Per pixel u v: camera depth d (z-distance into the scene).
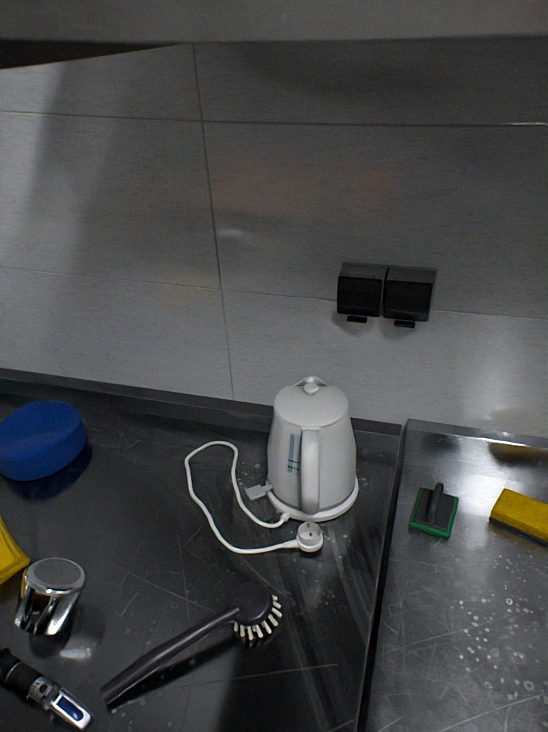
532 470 1.127
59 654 0.889
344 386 1.164
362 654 0.866
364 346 1.093
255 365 1.193
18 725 0.818
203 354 1.212
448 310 1.005
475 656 0.891
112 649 0.889
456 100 0.815
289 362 1.164
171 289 1.133
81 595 0.907
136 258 1.111
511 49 0.768
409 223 0.931
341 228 0.965
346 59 0.820
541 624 0.927
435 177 0.880
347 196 0.931
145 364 1.274
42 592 0.859
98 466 1.192
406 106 0.834
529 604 0.953
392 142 0.866
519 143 0.826
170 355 1.238
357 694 0.825
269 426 1.237
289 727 0.796
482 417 1.120
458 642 0.908
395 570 1.006
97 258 1.136
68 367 1.345
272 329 1.126
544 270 0.922
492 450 1.124
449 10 0.372
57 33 0.443
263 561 0.995
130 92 0.927
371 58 0.811
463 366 1.063
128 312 1.197
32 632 0.876
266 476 1.148
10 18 0.446
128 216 1.061
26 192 1.089
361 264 0.987
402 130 0.854
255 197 0.973
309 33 0.398
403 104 0.834
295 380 1.188
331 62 0.827
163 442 1.239
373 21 0.385
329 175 0.919
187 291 1.126
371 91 0.834
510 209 0.880
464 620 0.934
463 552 1.030
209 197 0.996
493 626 0.926
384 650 0.900
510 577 0.991
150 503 1.107
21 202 1.105
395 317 0.969
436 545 1.043
